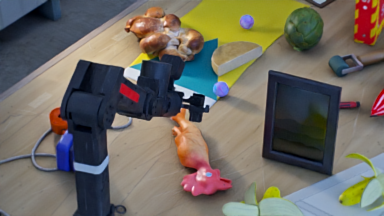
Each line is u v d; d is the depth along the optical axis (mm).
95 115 1993
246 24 2853
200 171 2414
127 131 2577
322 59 2764
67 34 4305
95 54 2817
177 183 2433
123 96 2112
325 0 2961
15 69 4142
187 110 2628
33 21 4386
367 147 2501
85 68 2040
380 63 2743
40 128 2597
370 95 2646
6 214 2368
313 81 2352
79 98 2008
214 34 2863
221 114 2612
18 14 4168
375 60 2725
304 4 2955
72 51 2833
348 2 2958
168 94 2363
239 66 2751
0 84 4074
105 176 2100
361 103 2623
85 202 2113
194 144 2455
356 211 2342
